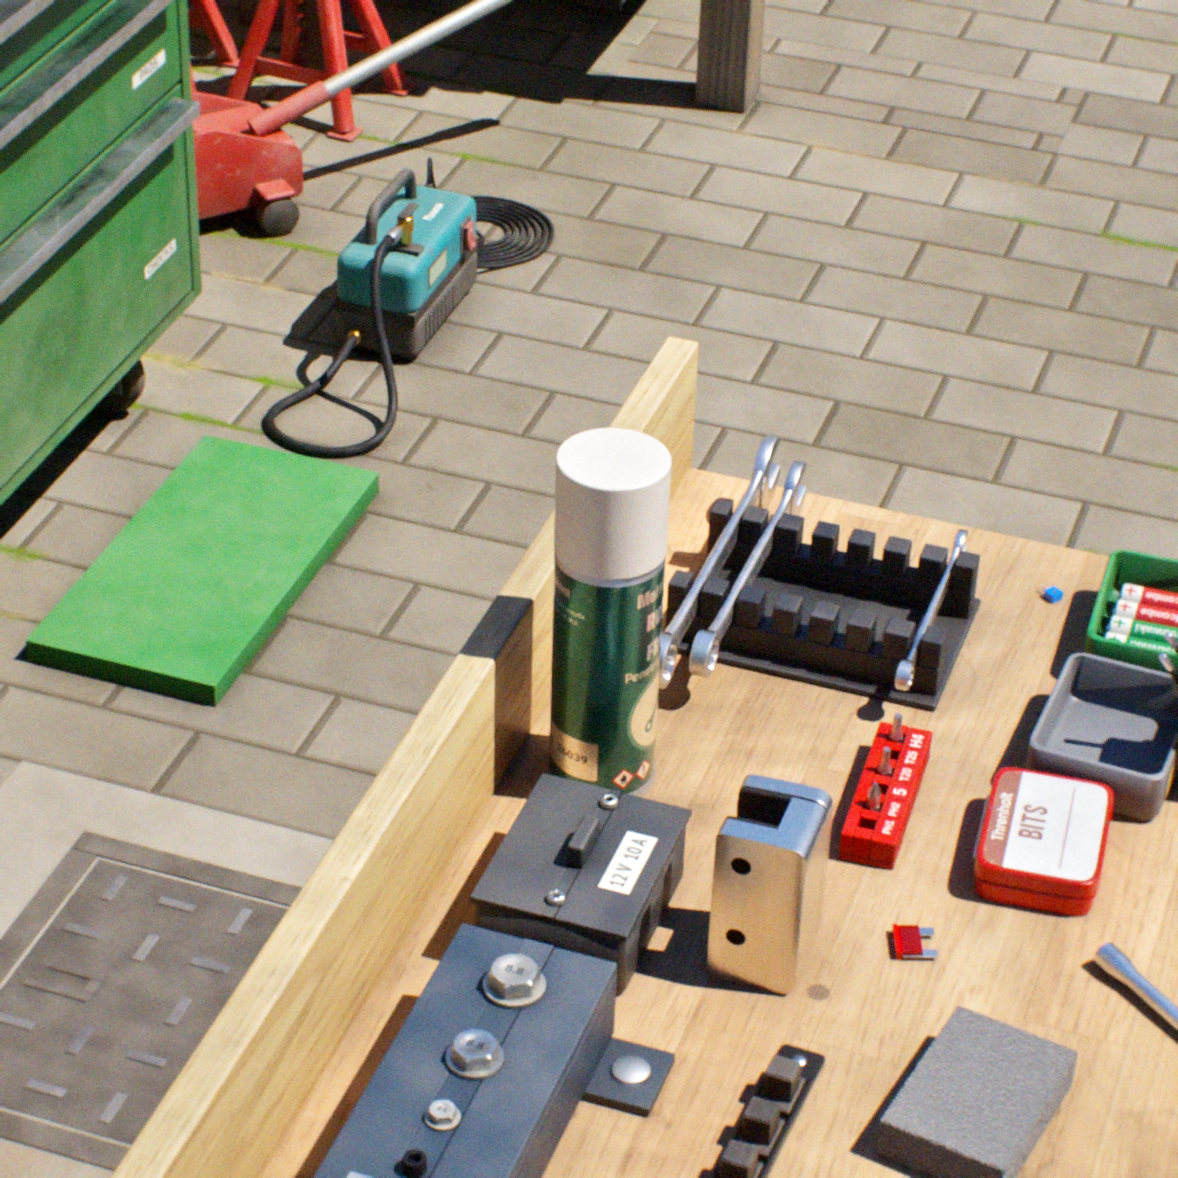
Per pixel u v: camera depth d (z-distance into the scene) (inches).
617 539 50.77
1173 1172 47.01
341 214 141.42
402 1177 44.09
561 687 53.12
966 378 130.36
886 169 146.93
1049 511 121.70
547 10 161.65
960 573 58.61
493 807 54.11
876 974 50.67
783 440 125.68
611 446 51.29
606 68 155.72
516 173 145.46
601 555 50.98
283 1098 46.57
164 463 122.87
